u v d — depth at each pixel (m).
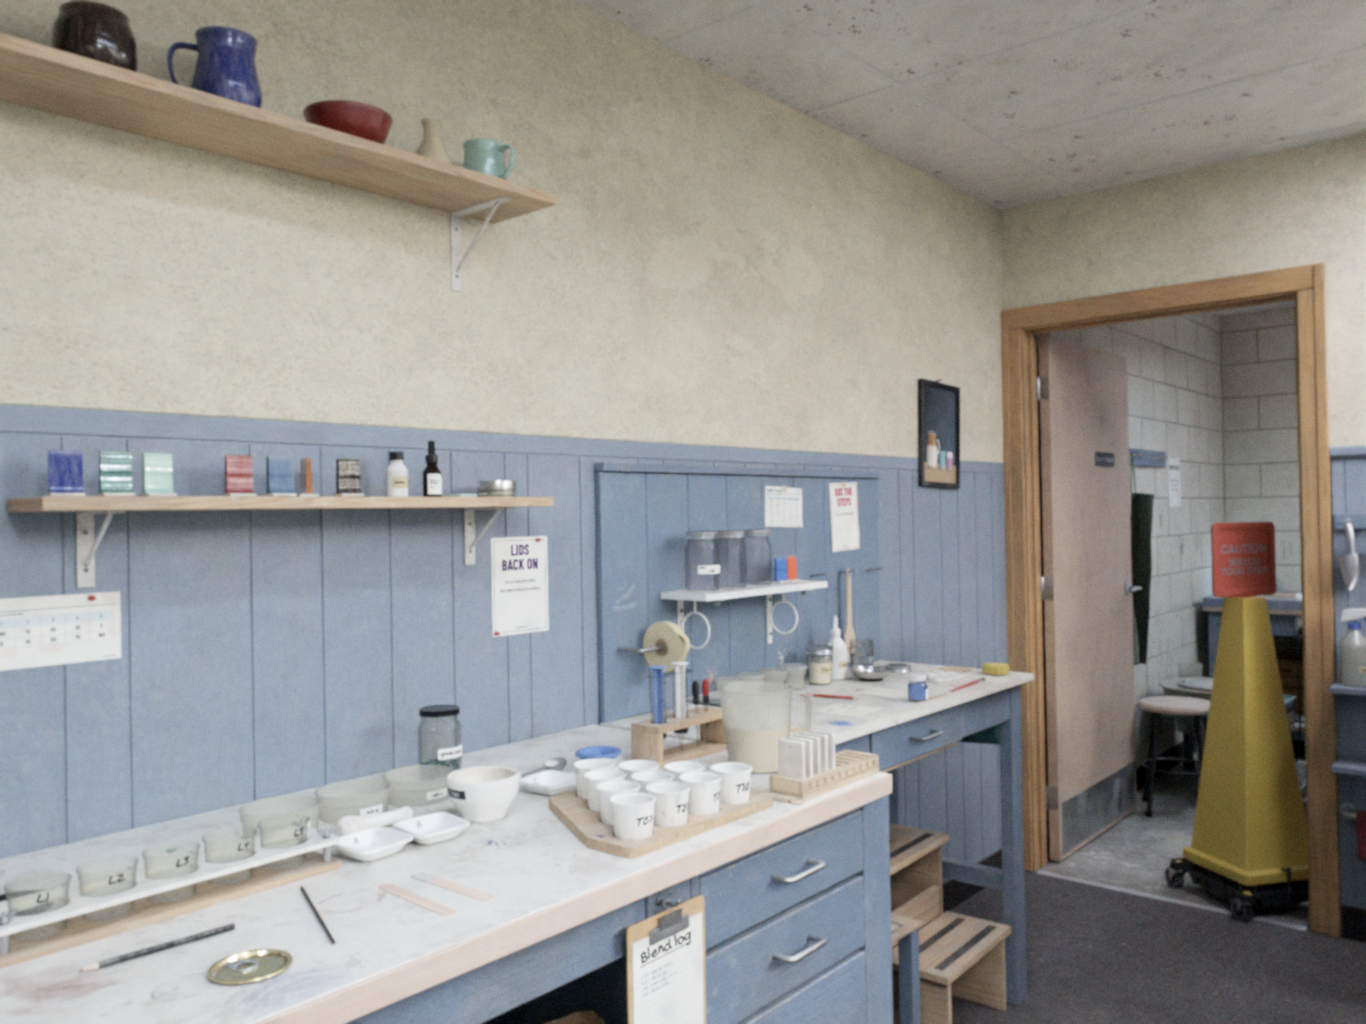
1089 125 3.136
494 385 2.136
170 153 1.655
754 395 2.801
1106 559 4.440
